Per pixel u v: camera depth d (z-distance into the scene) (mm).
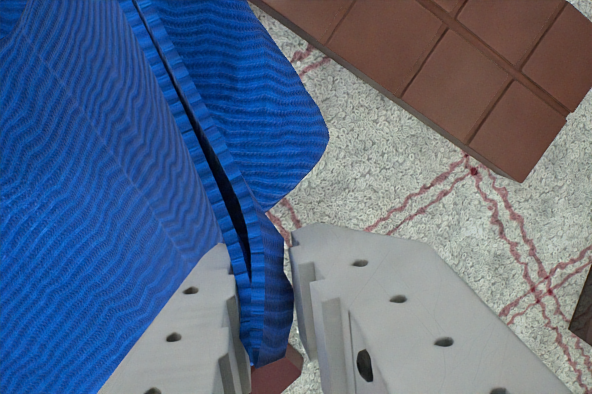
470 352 88
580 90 232
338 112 224
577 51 227
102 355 184
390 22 206
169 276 162
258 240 108
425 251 108
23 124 169
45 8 151
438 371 86
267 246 109
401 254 108
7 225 178
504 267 262
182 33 186
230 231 111
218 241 129
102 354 184
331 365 106
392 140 232
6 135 172
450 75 217
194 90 114
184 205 140
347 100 223
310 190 229
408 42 209
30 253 179
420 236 247
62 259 178
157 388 90
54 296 181
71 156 166
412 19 207
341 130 226
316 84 219
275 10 195
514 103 226
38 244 178
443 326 93
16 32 162
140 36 118
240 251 110
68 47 151
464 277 258
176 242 152
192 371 92
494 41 218
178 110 115
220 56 189
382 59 209
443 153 239
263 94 195
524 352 87
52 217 175
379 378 88
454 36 213
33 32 157
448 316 94
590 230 269
